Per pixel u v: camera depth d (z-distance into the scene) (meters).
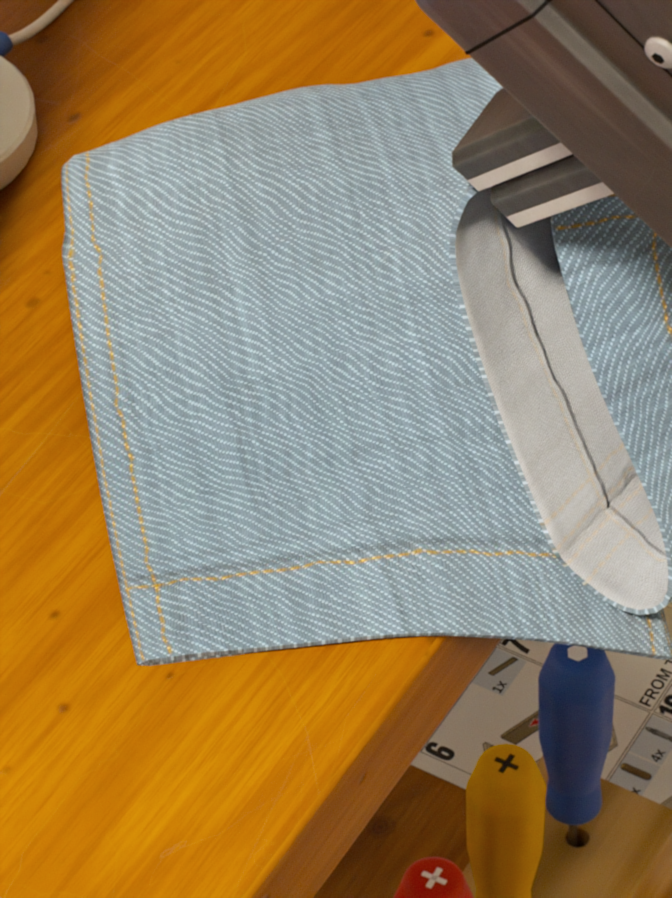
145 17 0.684
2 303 0.605
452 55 0.671
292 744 0.511
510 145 0.484
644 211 0.449
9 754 0.510
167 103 0.658
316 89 0.613
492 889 1.085
